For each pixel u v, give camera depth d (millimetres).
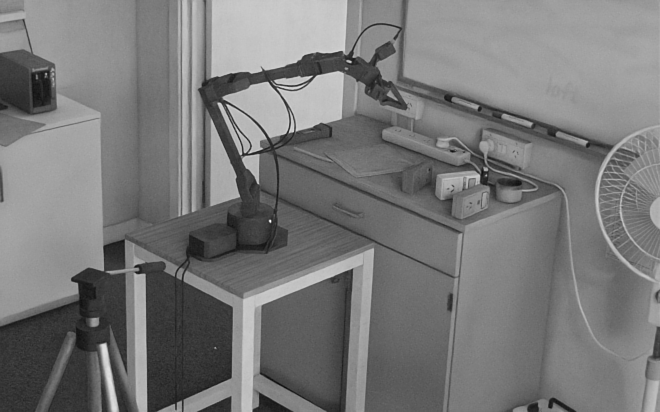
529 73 3610
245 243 3433
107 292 4790
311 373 3936
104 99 4970
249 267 3323
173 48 4801
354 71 3261
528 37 3583
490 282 3509
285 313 3960
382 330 3650
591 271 3629
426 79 3903
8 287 4411
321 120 5303
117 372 2689
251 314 3226
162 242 3443
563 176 3622
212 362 4341
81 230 4554
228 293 3229
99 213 4587
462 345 3508
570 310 3718
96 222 4590
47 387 2611
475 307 3496
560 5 3479
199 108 4934
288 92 5140
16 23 4586
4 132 4210
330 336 3827
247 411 3328
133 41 4982
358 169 3668
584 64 3467
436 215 3402
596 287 3629
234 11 4839
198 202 5079
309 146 3841
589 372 3721
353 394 3661
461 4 3733
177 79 4829
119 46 4943
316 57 3285
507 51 3649
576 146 3458
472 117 3819
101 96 4956
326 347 3853
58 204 4450
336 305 3773
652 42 3297
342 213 3657
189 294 4804
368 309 3574
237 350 3257
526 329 3711
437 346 3501
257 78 3302
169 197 5077
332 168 3678
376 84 3228
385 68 4035
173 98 4876
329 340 3835
